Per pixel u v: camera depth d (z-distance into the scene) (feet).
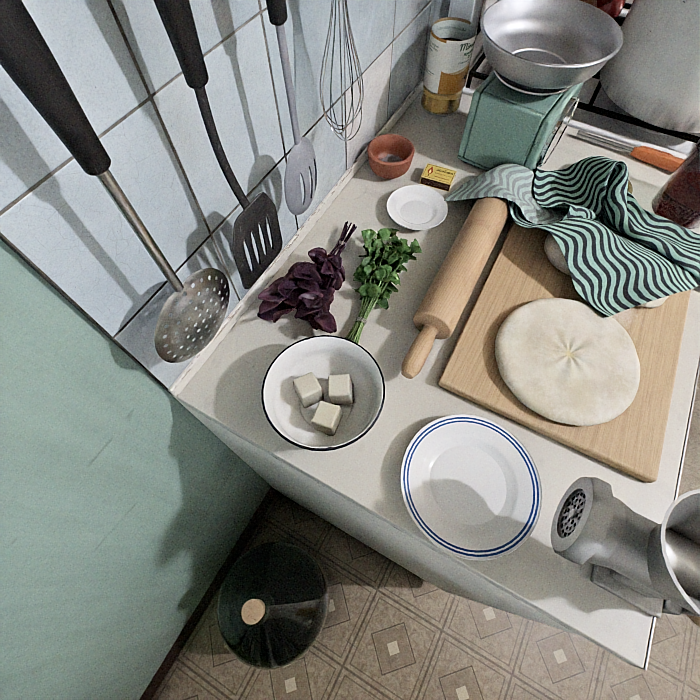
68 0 0.809
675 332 1.825
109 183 0.864
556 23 2.074
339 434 1.630
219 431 2.016
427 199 2.239
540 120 1.981
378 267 1.978
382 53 2.060
